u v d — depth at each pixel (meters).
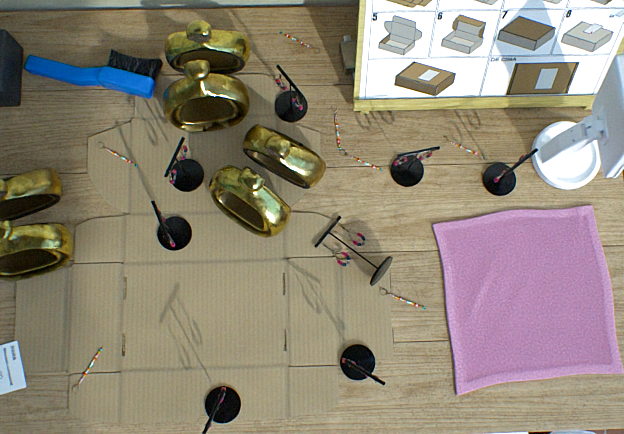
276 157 1.036
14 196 1.025
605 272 1.121
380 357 1.088
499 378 1.084
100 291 1.097
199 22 1.035
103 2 1.185
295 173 1.055
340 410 1.074
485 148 1.161
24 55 1.172
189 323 1.091
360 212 1.135
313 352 1.087
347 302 1.103
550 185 1.152
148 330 1.087
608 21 1.042
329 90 1.174
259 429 1.065
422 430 1.071
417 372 1.088
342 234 1.127
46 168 1.071
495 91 1.146
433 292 1.113
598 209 1.146
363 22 1.027
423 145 1.159
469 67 1.103
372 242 1.126
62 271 1.101
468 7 1.013
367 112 1.158
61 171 1.135
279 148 0.995
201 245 1.115
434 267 1.120
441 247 1.122
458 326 1.099
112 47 1.179
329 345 1.089
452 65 1.098
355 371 1.080
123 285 1.100
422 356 1.093
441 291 1.113
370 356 1.083
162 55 1.178
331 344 1.090
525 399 1.084
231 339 1.087
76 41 1.179
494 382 1.083
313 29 1.195
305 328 1.094
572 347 1.098
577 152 1.156
